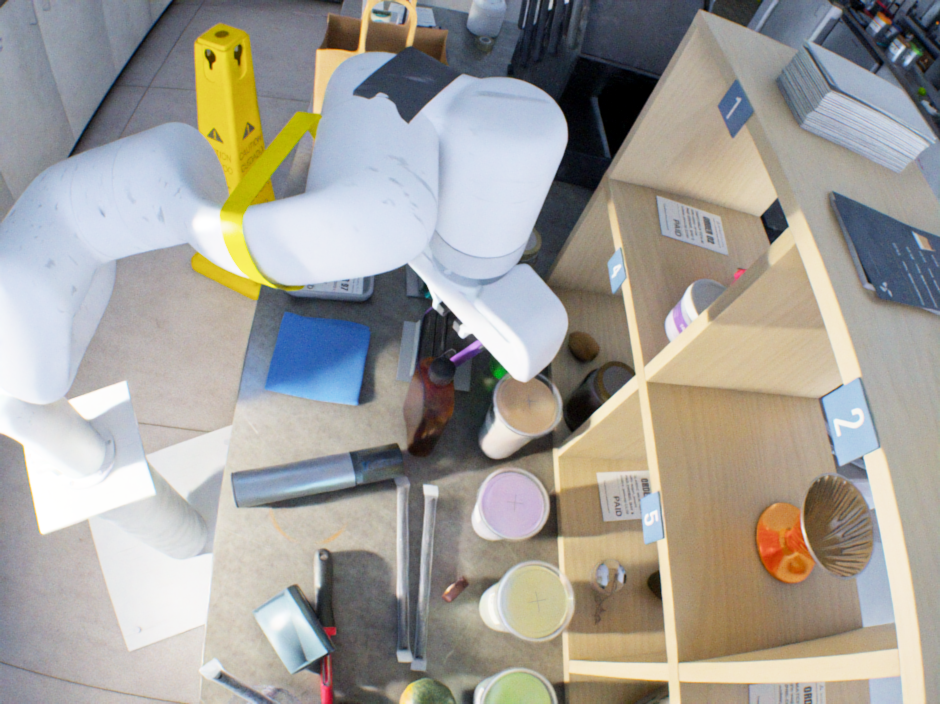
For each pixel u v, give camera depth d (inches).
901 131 18.21
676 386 25.30
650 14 34.74
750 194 31.86
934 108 94.15
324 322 35.48
